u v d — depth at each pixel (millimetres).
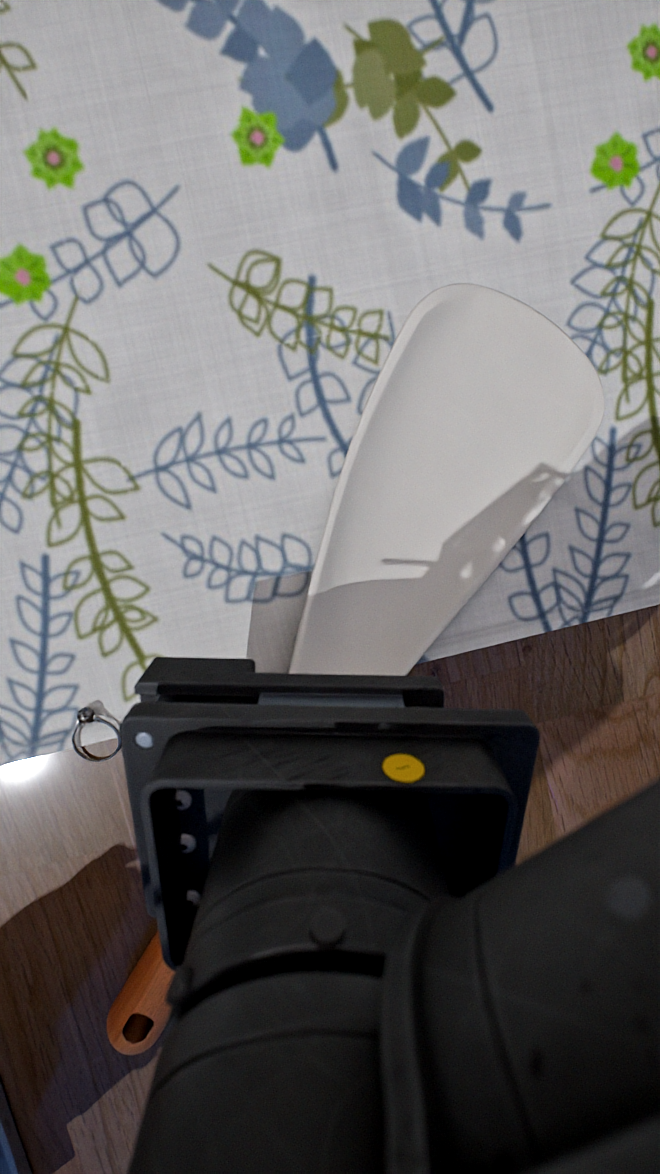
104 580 205
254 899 90
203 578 208
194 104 192
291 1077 63
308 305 202
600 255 209
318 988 73
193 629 209
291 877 92
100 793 213
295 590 211
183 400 201
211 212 196
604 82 204
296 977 75
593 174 206
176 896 134
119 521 203
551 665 224
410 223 202
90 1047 222
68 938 217
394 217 202
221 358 201
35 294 193
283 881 91
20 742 208
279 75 194
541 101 202
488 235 205
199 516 206
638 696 229
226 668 150
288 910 85
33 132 189
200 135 193
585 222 208
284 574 210
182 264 197
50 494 200
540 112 203
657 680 229
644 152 207
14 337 194
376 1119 60
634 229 210
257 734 126
